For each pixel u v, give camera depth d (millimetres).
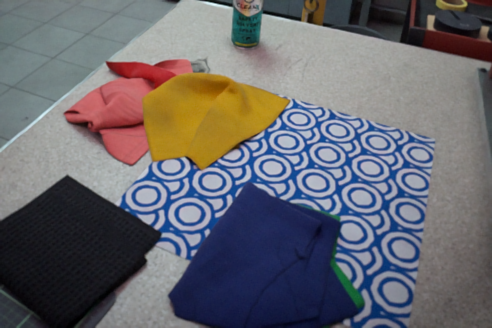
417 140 768
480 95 863
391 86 912
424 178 690
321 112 824
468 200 653
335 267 546
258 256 539
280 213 591
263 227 577
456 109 853
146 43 1007
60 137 727
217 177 673
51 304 469
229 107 794
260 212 593
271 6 2864
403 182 681
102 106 800
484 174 702
